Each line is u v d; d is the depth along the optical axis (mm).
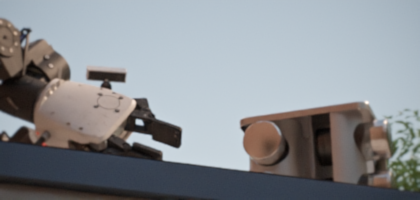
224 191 895
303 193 922
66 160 852
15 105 1413
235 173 904
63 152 853
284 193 915
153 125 1396
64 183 845
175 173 884
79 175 851
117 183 861
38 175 838
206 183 891
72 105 1392
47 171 842
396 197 957
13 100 1413
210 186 891
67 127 1365
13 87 1416
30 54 1450
